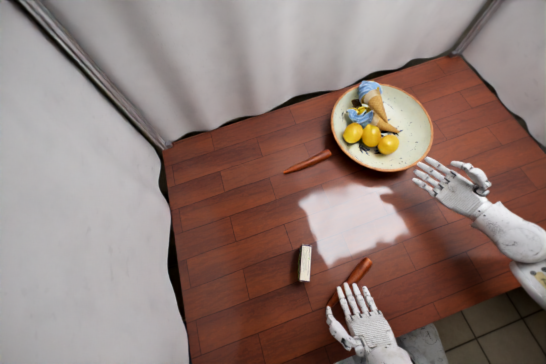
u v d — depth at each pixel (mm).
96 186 422
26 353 243
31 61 373
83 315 326
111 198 457
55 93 410
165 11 459
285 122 806
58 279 315
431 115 786
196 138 801
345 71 776
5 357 225
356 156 712
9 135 290
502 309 1256
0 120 282
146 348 422
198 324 589
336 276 614
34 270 288
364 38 683
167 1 447
